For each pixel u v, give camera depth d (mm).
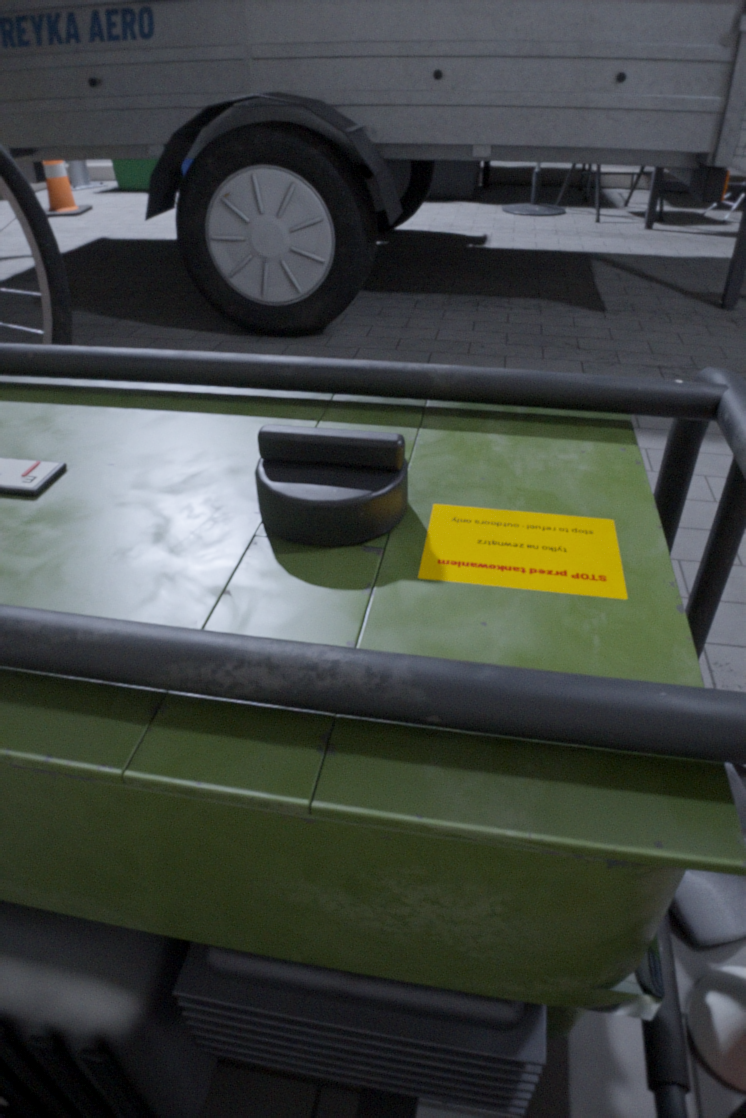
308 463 327
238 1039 322
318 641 266
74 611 281
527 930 226
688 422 480
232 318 2020
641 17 1601
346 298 1931
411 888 223
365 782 214
